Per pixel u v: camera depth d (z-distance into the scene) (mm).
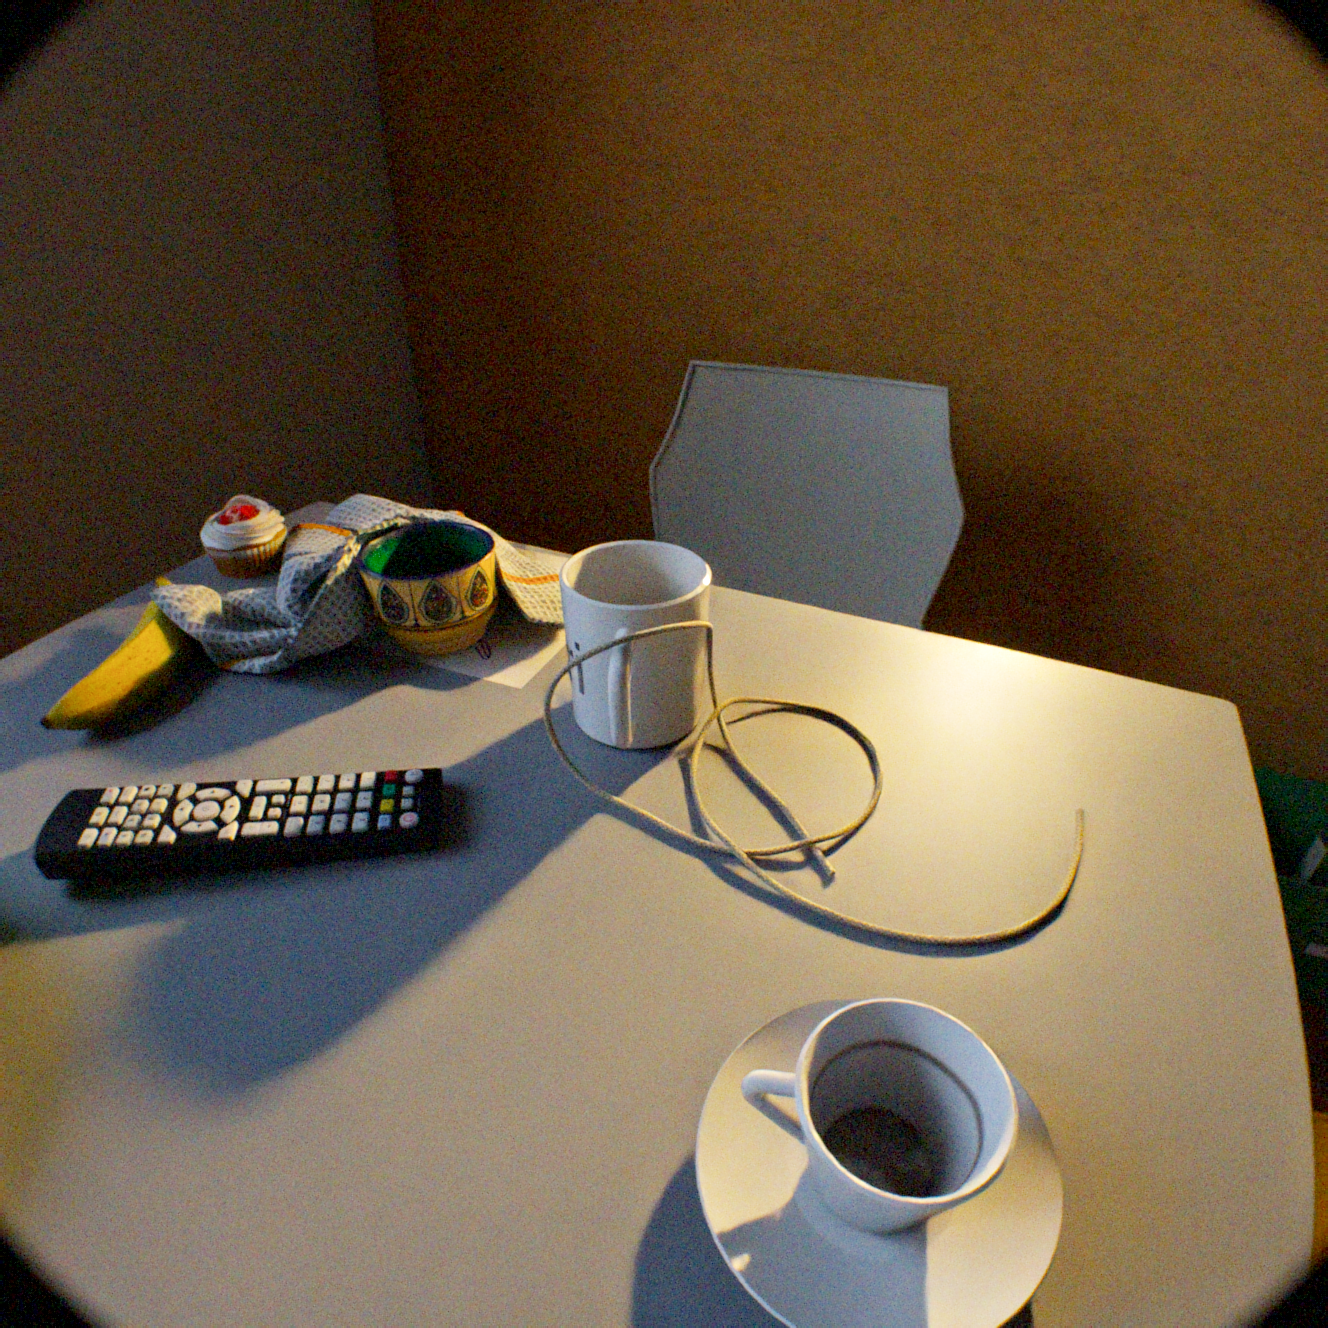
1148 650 1187
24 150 784
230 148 1043
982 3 859
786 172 1066
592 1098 270
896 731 450
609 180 1176
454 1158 251
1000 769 422
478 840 376
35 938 316
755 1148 247
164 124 941
